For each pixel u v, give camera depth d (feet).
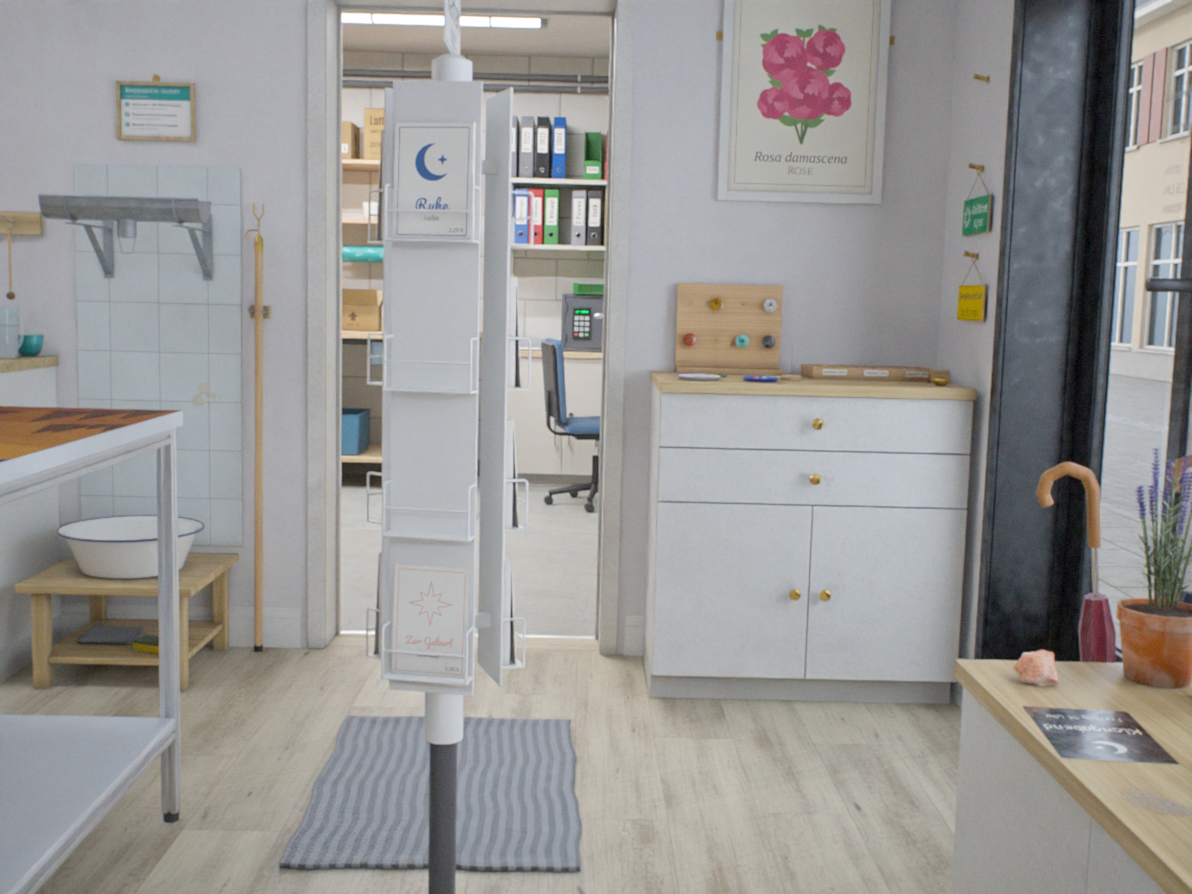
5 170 12.527
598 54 24.530
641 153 12.548
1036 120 10.549
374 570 16.808
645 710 11.361
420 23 21.171
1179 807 4.794
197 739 10.345
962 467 11.319
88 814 7.092
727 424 11.262
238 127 12.494
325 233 12.616
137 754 7.941
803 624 11.474
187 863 8.111
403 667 6.218
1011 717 5.851
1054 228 10.652
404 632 6.213
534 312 25.450
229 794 9.235
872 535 11.384
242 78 12.441
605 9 12.782
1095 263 10.440
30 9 12.353
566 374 24.249
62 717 8.585
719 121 12.518
